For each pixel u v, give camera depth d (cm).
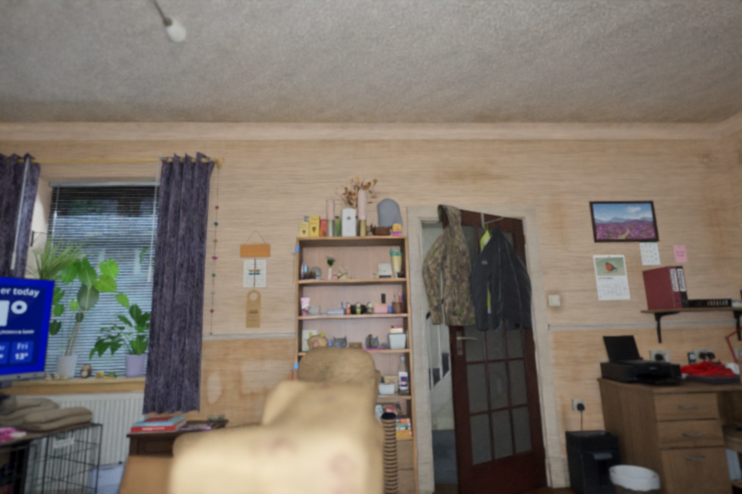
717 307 307.4
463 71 273.3
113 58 251.3
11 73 263.0
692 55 263.0
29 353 280.6
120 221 335.8
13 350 273.0
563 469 302.6
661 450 252.6
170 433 260.5
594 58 263.4
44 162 315.4
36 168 317.1
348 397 119.5
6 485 260.1
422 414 305.7
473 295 279.0
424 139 348.2
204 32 231.5
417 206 335.3
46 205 334.9
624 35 242.9
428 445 302.3
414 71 271.9
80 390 297.0
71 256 311.8
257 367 307.6
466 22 229.1
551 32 238.8
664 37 245.5
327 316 285.9
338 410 105.1
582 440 286.5
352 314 302.9
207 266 319.7
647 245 341.2
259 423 241.1
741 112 335.9
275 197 332.7
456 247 287.0
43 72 262.8
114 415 289.5
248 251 322.1
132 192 348.1
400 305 295.3
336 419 93.5
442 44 246.5
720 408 314.2
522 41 245.7
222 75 270.8
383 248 326.5
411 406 279.1
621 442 289.8
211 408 300.7
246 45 242.9
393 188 339.3
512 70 273.6
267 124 335.0
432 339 582.4
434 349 579.9
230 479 73.4
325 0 211.2
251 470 73.6
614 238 340.2
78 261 319.6
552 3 217.1
